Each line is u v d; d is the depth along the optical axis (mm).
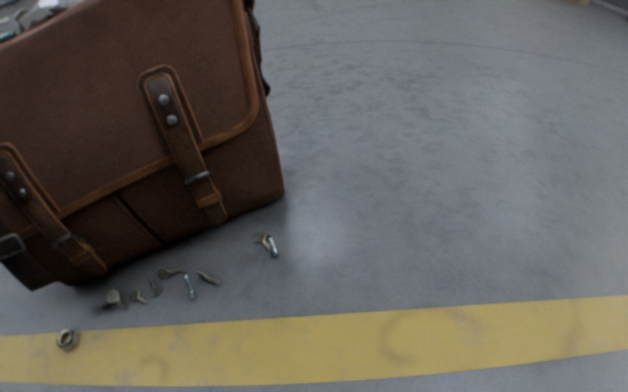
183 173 318
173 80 245
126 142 265
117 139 258
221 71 260
